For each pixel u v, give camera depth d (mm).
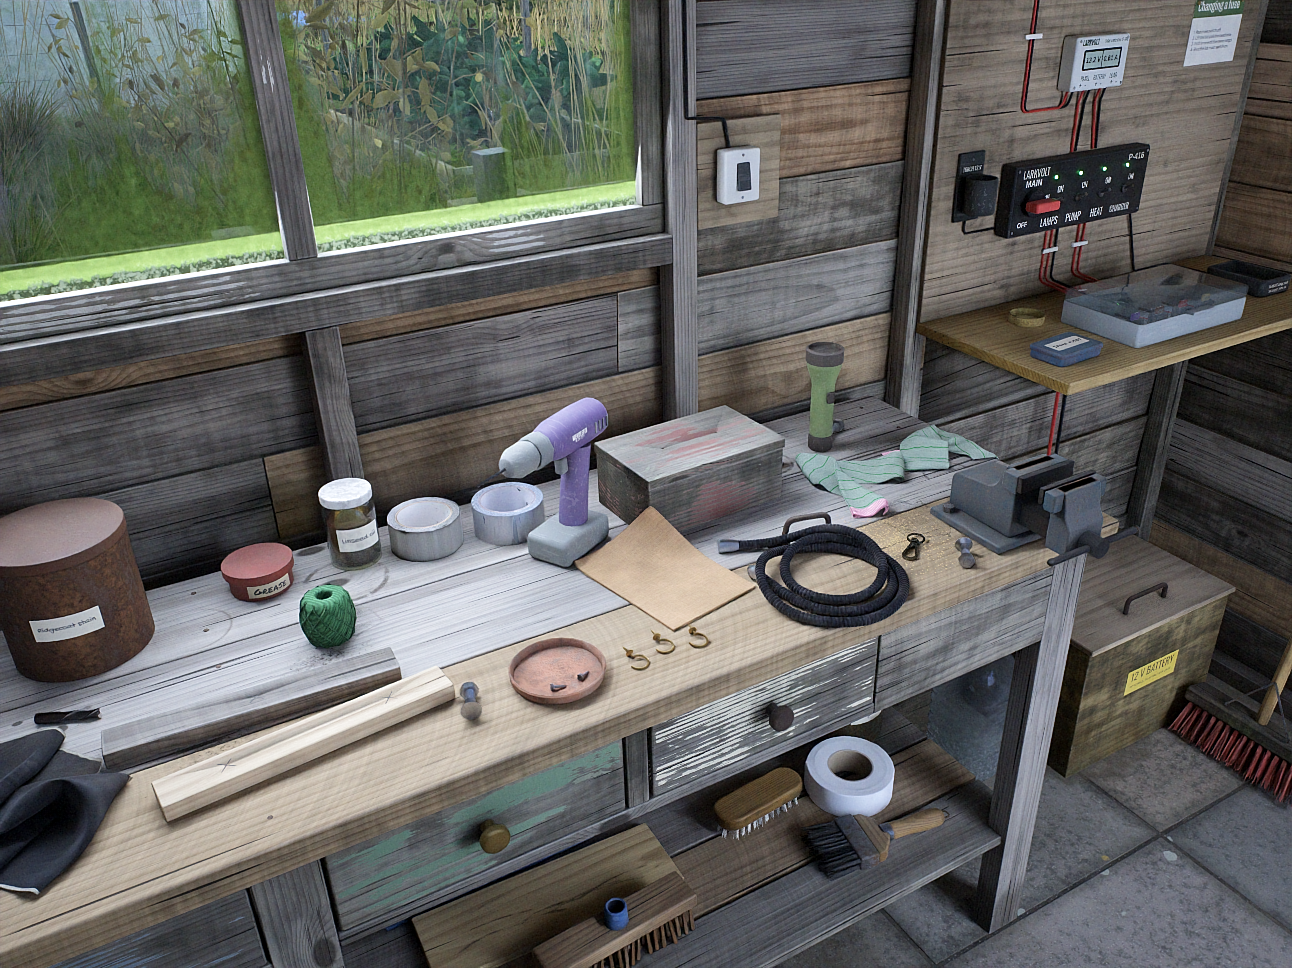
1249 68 2176
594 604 1399
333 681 1233
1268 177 2220
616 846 1819
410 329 1551
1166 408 2514
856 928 1964
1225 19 2062
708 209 1663
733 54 1633
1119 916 1976
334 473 1525
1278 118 2168
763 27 1638
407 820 1109
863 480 1684
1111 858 2097
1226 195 2303
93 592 1250
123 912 983
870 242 1921
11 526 1277
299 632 1357
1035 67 1869
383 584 1451
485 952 1636
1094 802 2229
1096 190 2021
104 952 1021
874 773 1911
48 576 1212
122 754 1140
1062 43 1878
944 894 2028
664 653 1300
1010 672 2358
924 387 2054
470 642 1330
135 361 1332
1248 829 2156
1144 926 1955
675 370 1755
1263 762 2225
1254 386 2355
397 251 1467
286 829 1060
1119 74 1931
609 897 1724
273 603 1418
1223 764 2320
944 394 2010
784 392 1962
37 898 990
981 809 1900
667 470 1512
